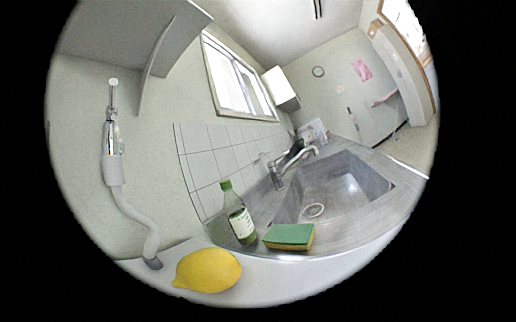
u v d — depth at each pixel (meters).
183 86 0.375
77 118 0.066
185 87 0.381
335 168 0.530
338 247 0.052
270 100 1.405
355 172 0.367
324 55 1.938
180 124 0.298
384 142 1.036
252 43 1.631
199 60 0.528
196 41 0.585
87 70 0.095
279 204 0.327
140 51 0.192
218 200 0.269
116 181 0.078
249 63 1.445
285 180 0.548
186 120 0.328
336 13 1.153
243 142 0.513
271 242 0.133
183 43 0.236
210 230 0.183
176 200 0.189
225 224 0.223
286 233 0.144
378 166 0.172
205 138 0.351
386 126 1.068
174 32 0.198
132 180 0.137
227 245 0.166
